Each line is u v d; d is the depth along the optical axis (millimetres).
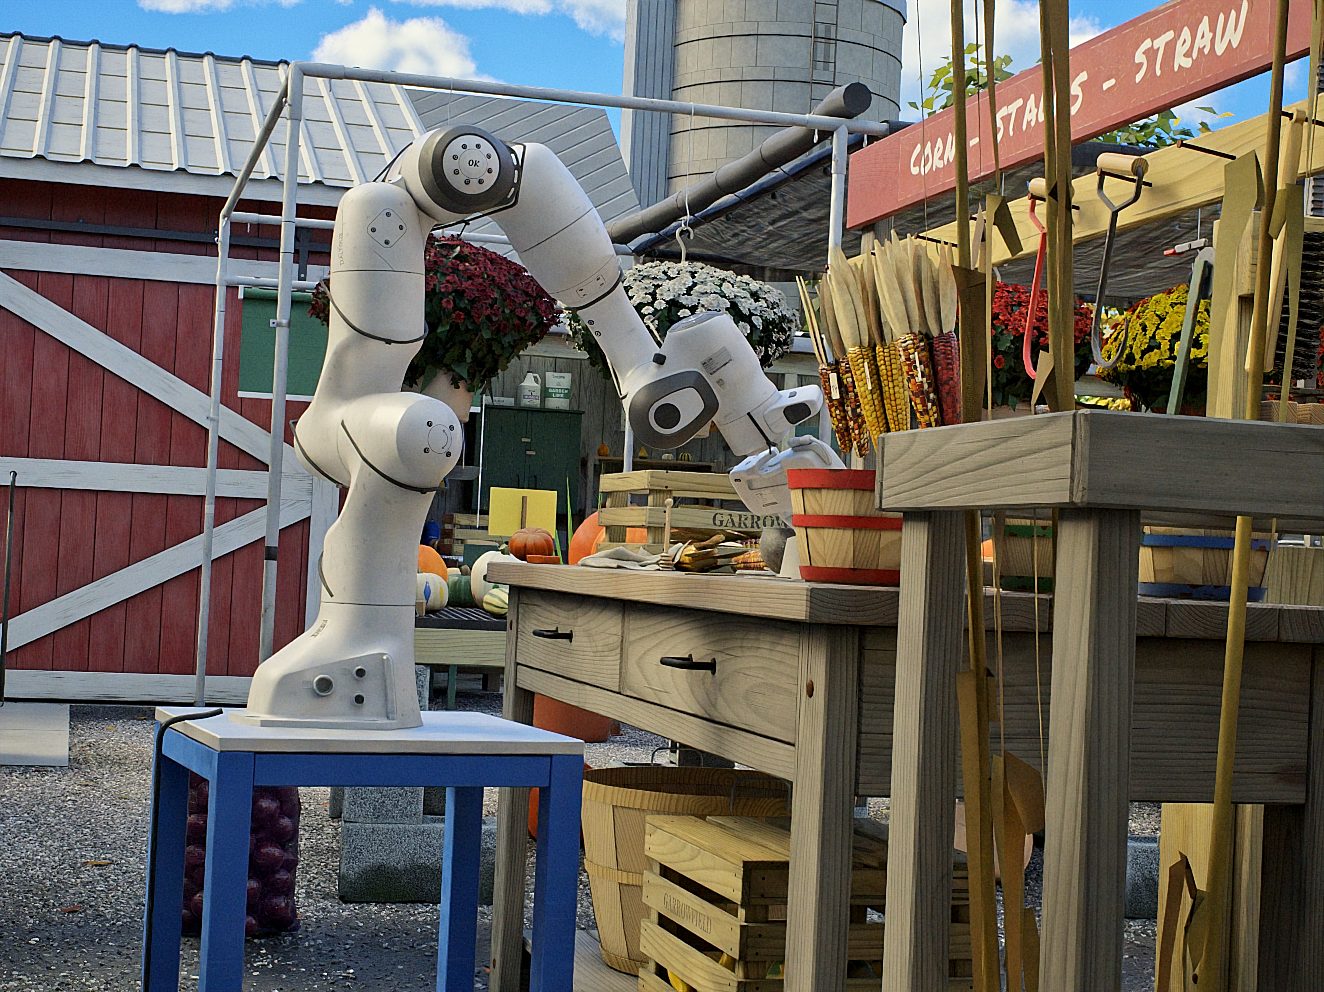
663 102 7255
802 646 2249
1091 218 3009
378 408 2469
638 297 6940
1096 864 1561
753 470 2727
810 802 2199
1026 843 6122
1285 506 1584
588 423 16067
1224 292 1823
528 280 6977
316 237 11395
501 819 3726
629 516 3565
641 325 2739
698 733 2616
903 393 3615
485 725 2588
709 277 7095
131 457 11087
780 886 2760
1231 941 3582
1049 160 1744
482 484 15524
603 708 3084
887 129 7462
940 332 3415
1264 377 7563
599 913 3458
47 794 7177
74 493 11010
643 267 7133
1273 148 1846
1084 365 7401
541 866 2436
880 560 2242
